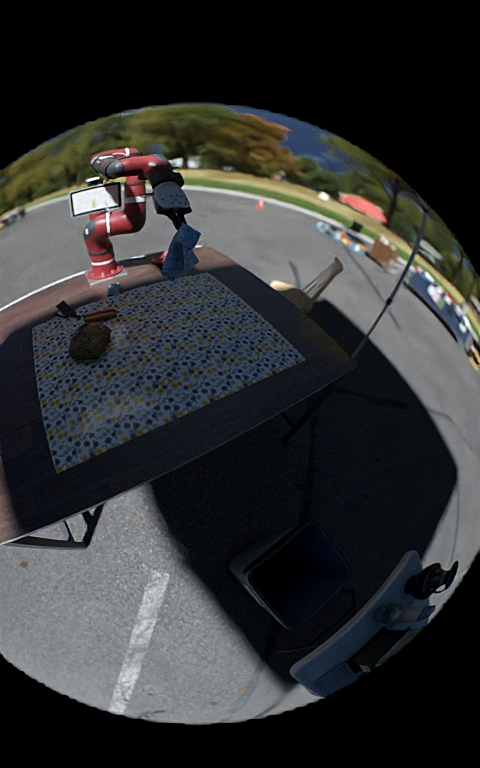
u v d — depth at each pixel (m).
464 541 1.034
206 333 0.923
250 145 10.270
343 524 1.358
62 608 0.951
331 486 1.504
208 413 0.739
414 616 0.292
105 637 0.893
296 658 0.827
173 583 1.148
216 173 13.300
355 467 1.585
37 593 0.966
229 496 1.447
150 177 0.455
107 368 0.803
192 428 0.710
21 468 0.593
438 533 1.216
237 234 3.963
